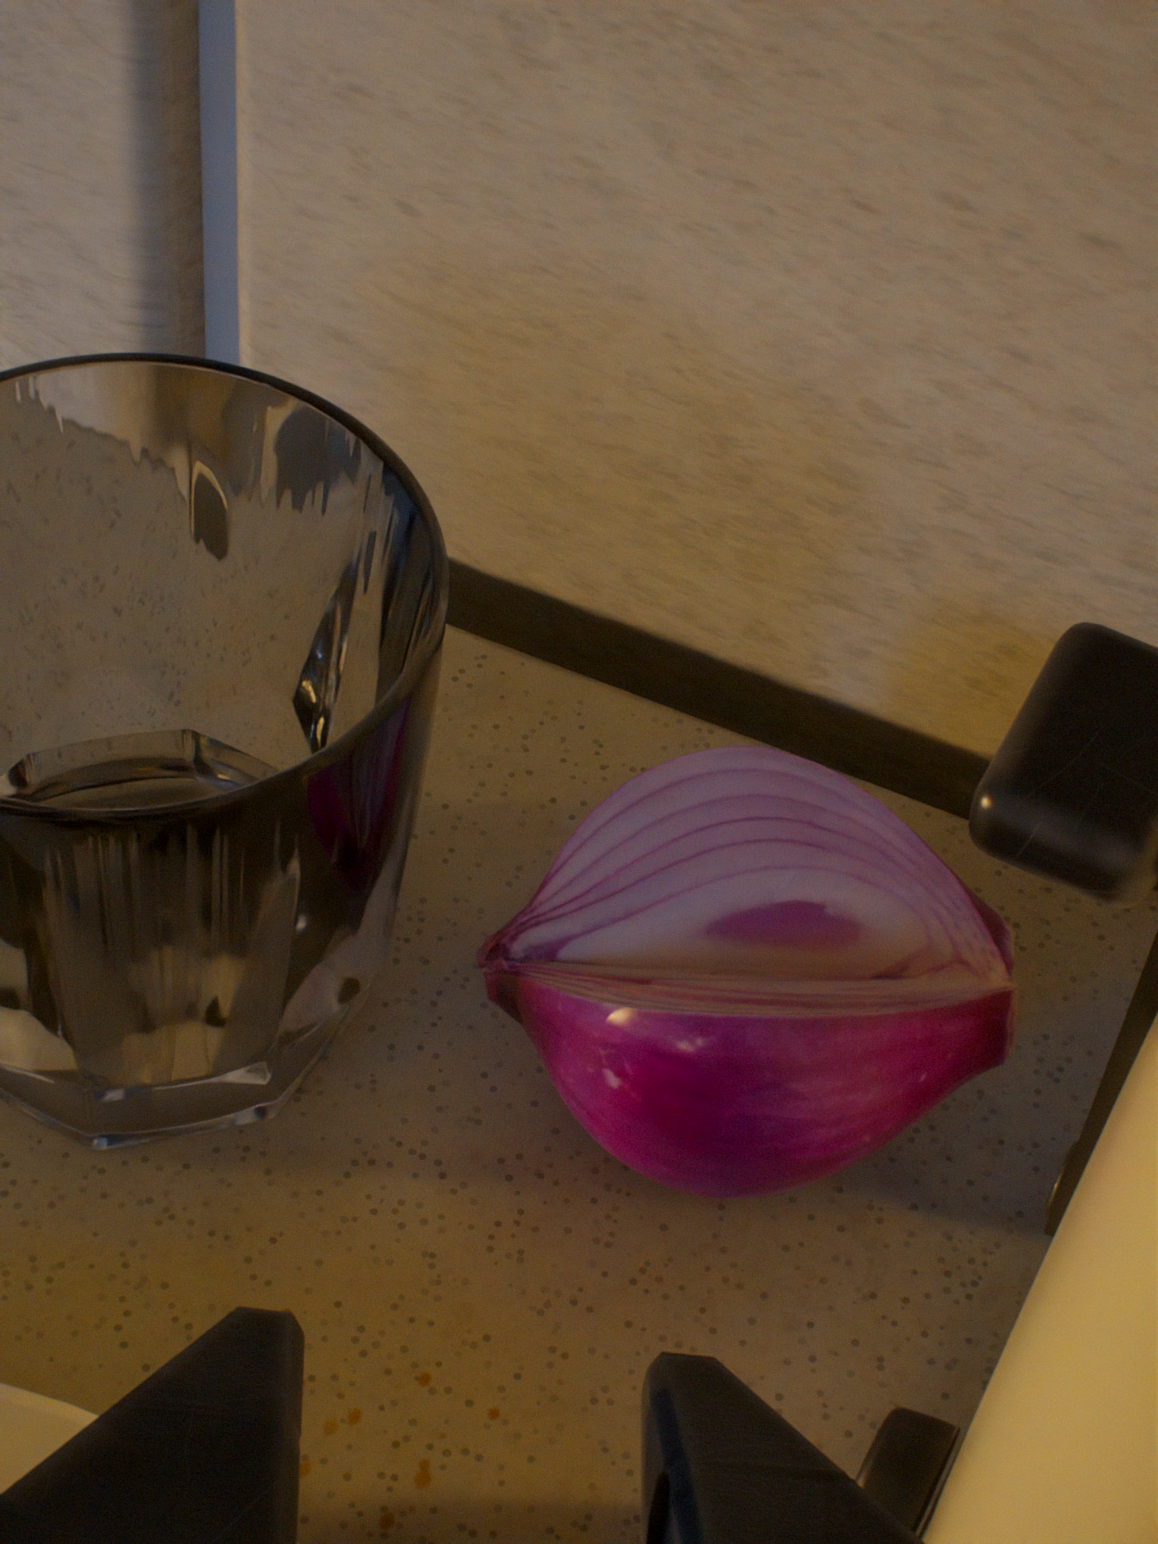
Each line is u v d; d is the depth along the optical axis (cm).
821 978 44.0
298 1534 41.7
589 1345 44.2
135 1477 14.1
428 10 47.5
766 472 51.7
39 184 54.2
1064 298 46.2
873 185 46.2
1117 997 49.5
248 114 50.8
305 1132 46.3
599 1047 42.2
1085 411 47.6
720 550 53.5
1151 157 43.6
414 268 51.7
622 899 44.3
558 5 46.3
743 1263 45.4
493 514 55.4
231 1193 45.5
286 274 53.2
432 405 54.0
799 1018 41.2
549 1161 46.3
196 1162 45.8
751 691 55.9
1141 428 47.4
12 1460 40.3
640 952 44.2
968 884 50.9
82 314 56.3
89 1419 40.6
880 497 50.9
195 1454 14.4
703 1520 14.6
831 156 46.2
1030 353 47.3
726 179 47.4
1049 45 43.0
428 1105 46.9
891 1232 45.9
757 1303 44.9
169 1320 43.9
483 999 48.4
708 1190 43.2
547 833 50.9
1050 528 49.8
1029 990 49.4
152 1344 43.6
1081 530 49.5
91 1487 13.9
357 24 48.3
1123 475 48.3
